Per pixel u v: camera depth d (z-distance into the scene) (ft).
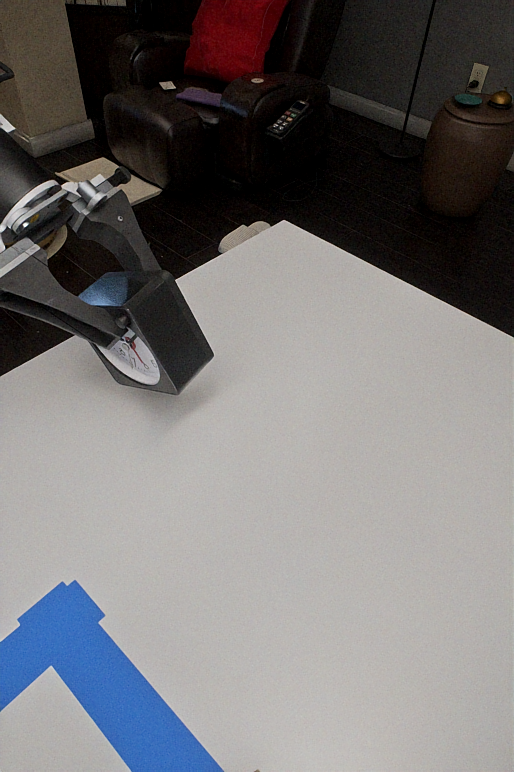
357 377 1.647
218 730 1.009
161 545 1.256
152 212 7.035
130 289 1.202
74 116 8.130
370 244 6.676
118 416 1.514
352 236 6.788
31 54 7.231
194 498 1.343
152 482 1.371
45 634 1.114
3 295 1.131
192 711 1.029
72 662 1.080
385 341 1.763
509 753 0.999
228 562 1.233
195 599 1.173
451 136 6.419
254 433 1.488
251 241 2.143
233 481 1.381
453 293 6.045
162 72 7.671
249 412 1.539
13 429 1.472
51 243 6.428
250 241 2.143
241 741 0.998
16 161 1.129
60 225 1.243
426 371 1.674
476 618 1.164
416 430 1.513
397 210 7.264
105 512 1.310
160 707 1.031
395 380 1.643
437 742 1.007
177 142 6.600
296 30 6.879
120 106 6.901
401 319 1.842
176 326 1.242
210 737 1.001
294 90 6.563
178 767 0.968
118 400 1.555
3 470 1.382
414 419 1.540
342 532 1.293
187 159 6.842
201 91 7.131
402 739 1.009
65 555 1.232
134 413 1.524
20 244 1.139
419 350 1.738
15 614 1.141
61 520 1.292
